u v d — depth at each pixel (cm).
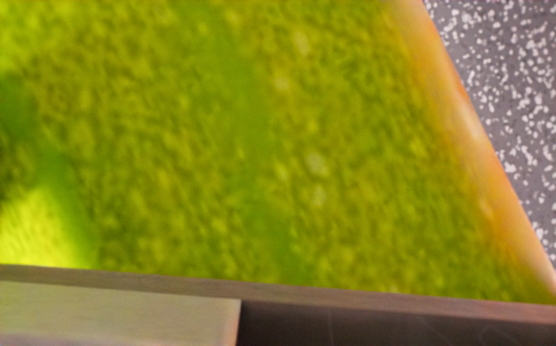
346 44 10.5
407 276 10.5
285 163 10.2
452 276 10.8
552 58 29.3
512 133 30.4
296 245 10.2
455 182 11.0
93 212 10.2
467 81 31.6
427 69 11.2
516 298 11.2
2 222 10.7
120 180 10.1
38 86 10.1
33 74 10.1
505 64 30.5
